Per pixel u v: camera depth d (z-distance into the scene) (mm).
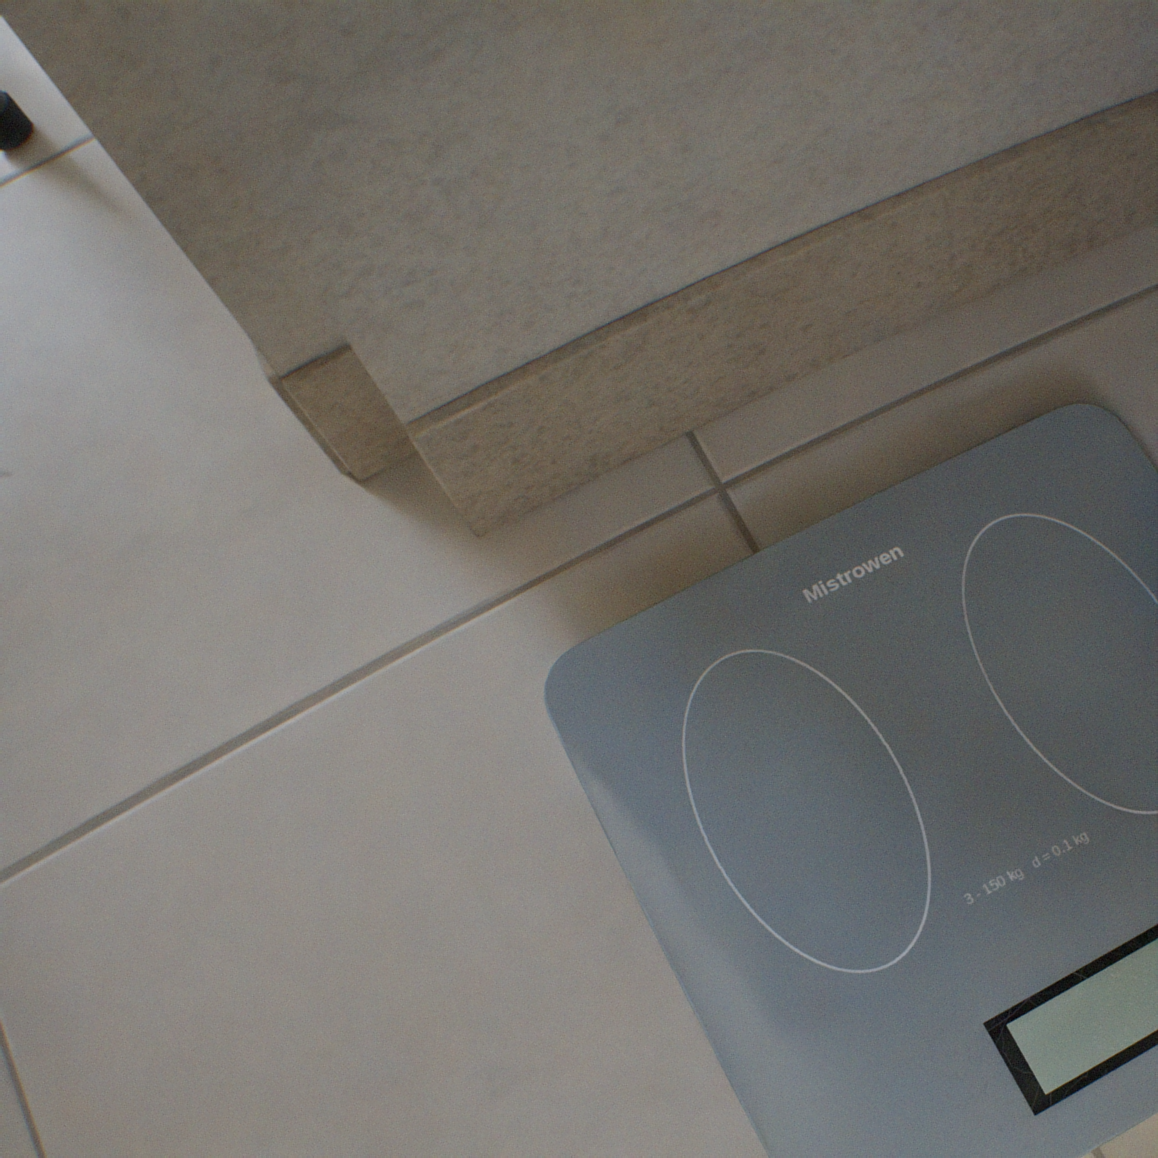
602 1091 504
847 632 524
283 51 323
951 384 584
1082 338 591
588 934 520
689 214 464
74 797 534
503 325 466
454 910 522
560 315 477
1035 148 518
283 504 570
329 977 515
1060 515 537
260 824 531
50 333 596
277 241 438
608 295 481
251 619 555
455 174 392
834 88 442
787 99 436
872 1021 485
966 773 509
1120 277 600
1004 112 497
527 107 383
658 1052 508
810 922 494
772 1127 475
